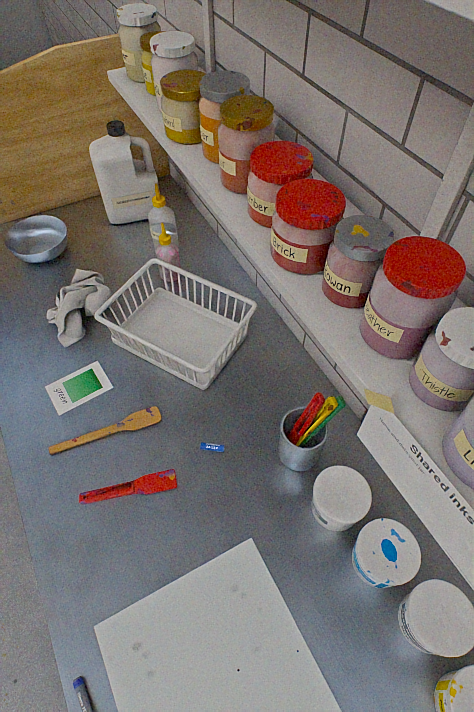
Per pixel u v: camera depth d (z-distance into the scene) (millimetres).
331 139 693
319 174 732
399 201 615
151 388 1020
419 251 451
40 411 987
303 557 808
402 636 736
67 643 733
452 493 422
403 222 624
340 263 511
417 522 842
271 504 864
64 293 1102
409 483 487
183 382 1029
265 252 622
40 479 896
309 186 563
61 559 809
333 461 914
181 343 1092
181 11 982
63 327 1066
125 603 767
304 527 838
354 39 575
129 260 1271
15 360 1069
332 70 633
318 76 664
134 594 775
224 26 846
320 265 582
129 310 1107
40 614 1454
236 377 1036
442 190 529
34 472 905
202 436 949
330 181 737
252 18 756
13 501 1671
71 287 1111
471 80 458
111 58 1187
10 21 2509
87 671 711
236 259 1274
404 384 494
